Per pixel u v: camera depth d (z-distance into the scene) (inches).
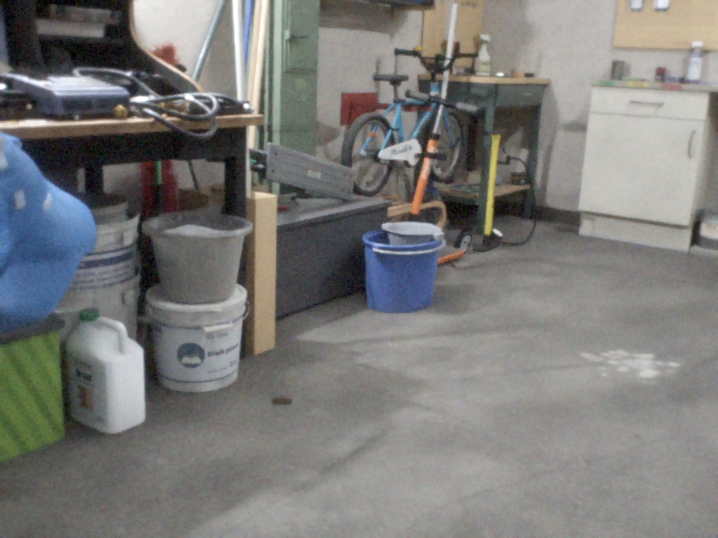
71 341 75.14
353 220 118.50
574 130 180.82
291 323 108.16
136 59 96.59
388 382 89.57
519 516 63.88
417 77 171.43
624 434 79.18
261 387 86.74
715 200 165.51
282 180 109.84
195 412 79.99
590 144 167.78
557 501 66.34
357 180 159.91
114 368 72.92
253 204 91.46
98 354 73.00
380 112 162.24
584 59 176.51
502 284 132.16
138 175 114.41
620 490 68.52
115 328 73.70
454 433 77.83
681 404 86.99
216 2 120.59
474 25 186.72
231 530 60.33
